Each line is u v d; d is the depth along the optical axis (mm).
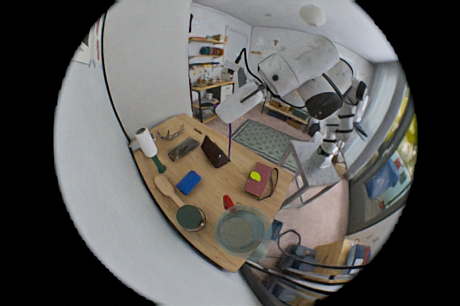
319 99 186
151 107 579
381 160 554
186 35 477
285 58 145
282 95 198
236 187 387
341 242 331
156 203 318
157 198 302
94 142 91
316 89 187
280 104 2636
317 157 678
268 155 1683
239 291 71
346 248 243
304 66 140
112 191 92
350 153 1424
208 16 1075
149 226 133
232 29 1617
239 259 190
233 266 170
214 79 1851
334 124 518
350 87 191
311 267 298
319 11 313
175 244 157
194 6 764
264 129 2224
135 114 496
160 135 514
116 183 123
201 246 212
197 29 1149
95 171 67
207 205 323
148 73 446
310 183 575
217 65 1791
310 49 116
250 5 865
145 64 396
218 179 406
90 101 90
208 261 184
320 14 338
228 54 2034
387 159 436
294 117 2289
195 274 84
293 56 139
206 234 246
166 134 573
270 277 223
